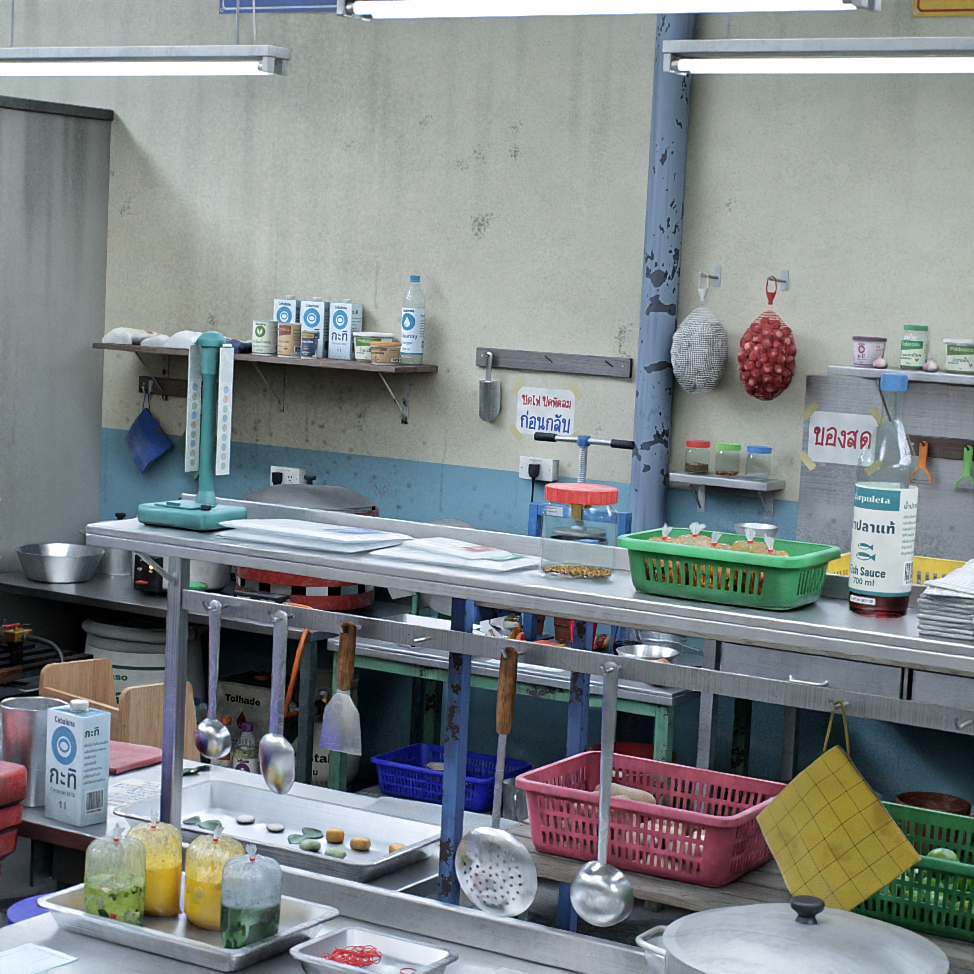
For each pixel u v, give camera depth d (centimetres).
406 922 308.6
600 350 672.4
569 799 311.9
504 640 294.8
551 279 679.9
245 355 711.8
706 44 554.2
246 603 317.5
